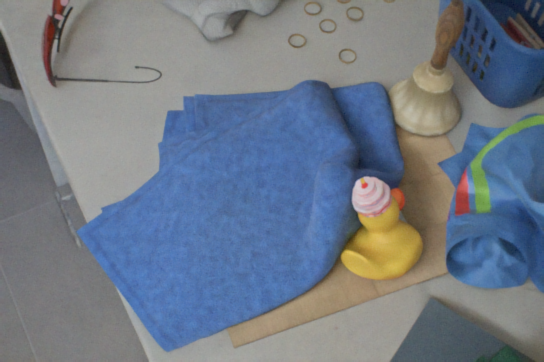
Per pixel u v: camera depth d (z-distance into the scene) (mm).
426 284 869
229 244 847
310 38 1030
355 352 830
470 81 1002
